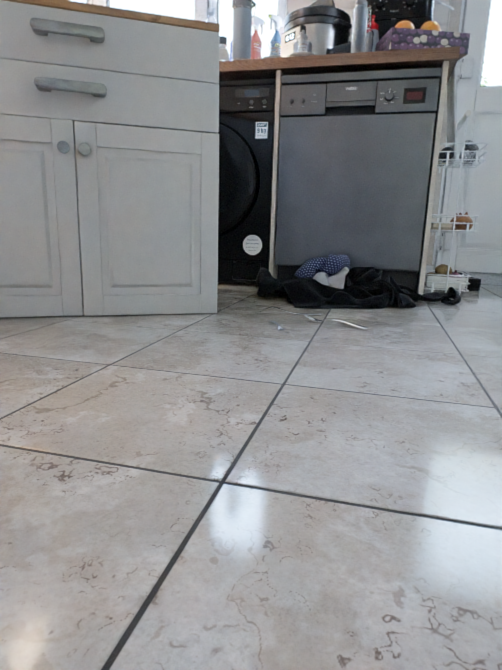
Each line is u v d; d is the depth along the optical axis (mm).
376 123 1796
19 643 290
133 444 558
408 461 536
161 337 1097
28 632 298
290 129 1881
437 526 418
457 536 405
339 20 1978
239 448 556
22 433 578
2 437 566
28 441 558
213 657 285
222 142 1934
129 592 333
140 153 1267
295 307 1562
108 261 1306
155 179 1287
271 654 288
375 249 1895
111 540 387
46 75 1163
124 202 1278
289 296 1629
